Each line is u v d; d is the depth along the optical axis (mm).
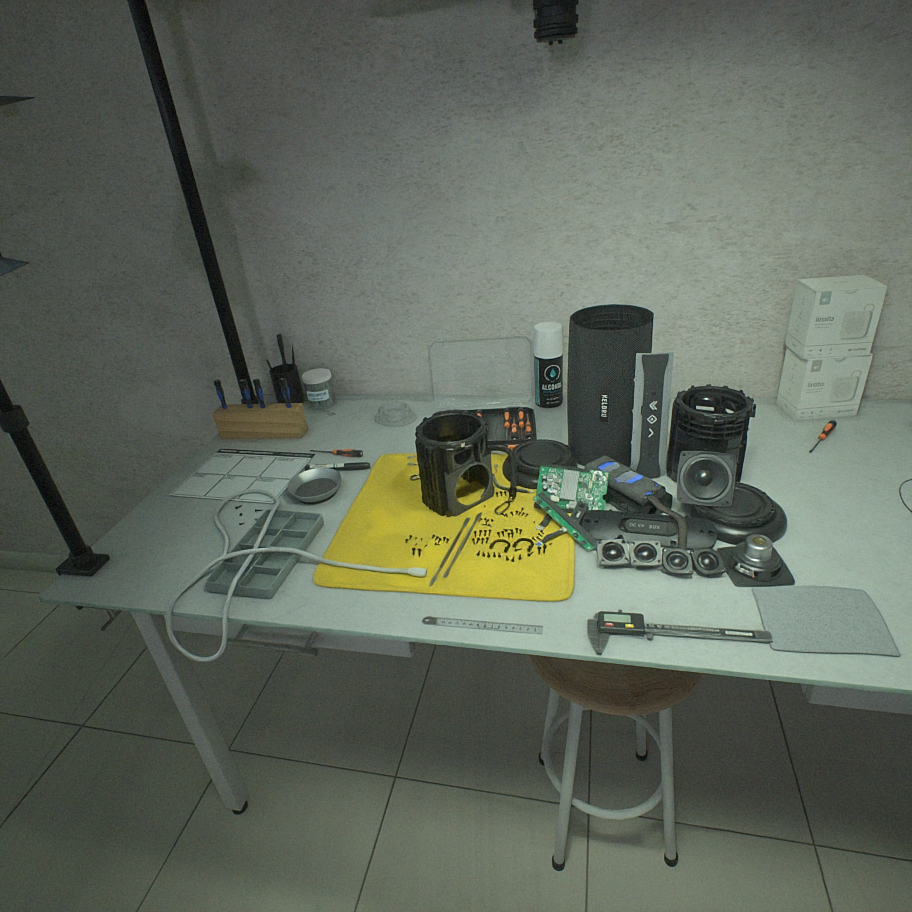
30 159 1467
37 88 1375
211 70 1276
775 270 1238
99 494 2022
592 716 1556
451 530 1045
